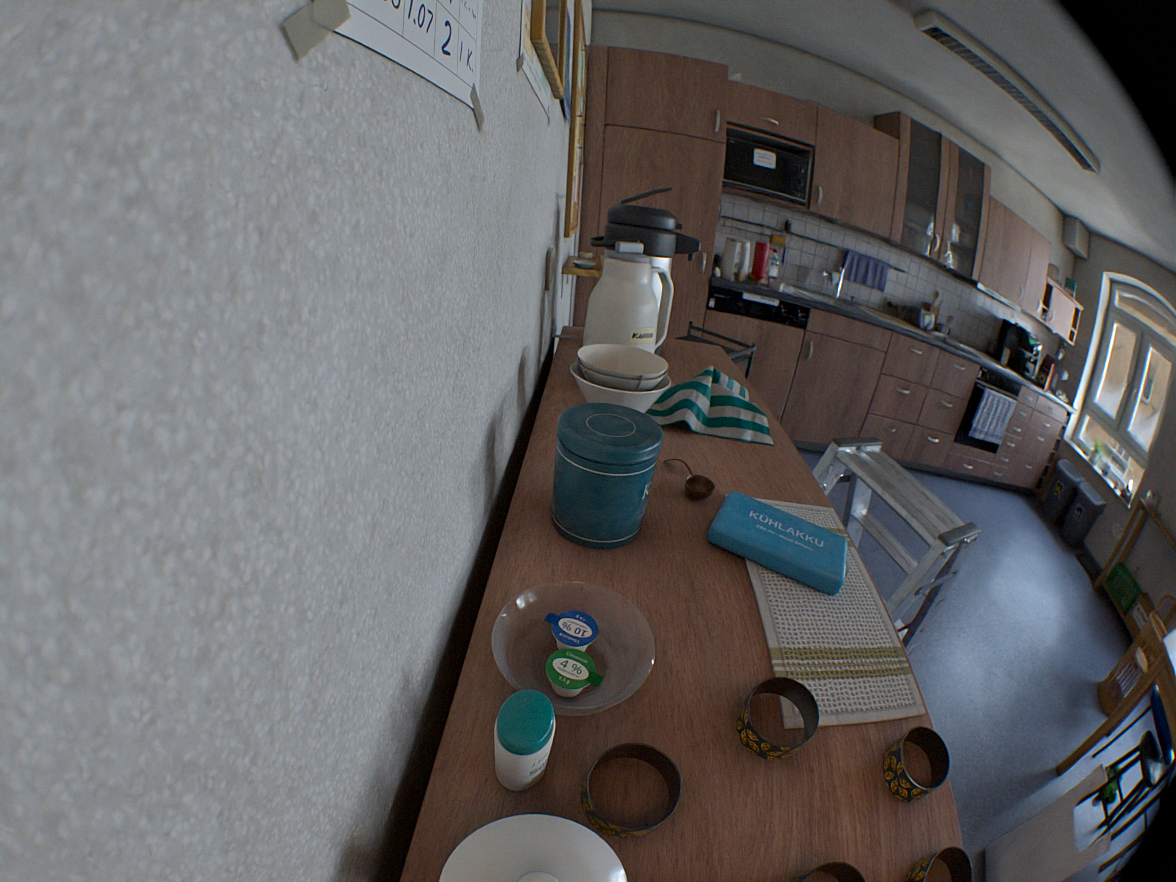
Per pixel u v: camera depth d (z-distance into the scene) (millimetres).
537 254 656
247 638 113
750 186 1874
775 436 711
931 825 174
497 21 235
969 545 679
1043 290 1478
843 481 1071
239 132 75
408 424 233
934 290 2116
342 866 166
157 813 65
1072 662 870
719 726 296
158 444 77
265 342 110
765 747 260
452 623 387
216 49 53
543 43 362
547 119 571
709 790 252
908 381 2047
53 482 50
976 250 1610
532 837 176
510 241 434
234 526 107
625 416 462
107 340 59
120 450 67
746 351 1705
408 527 252
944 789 196
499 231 377
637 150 1751
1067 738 583
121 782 57
